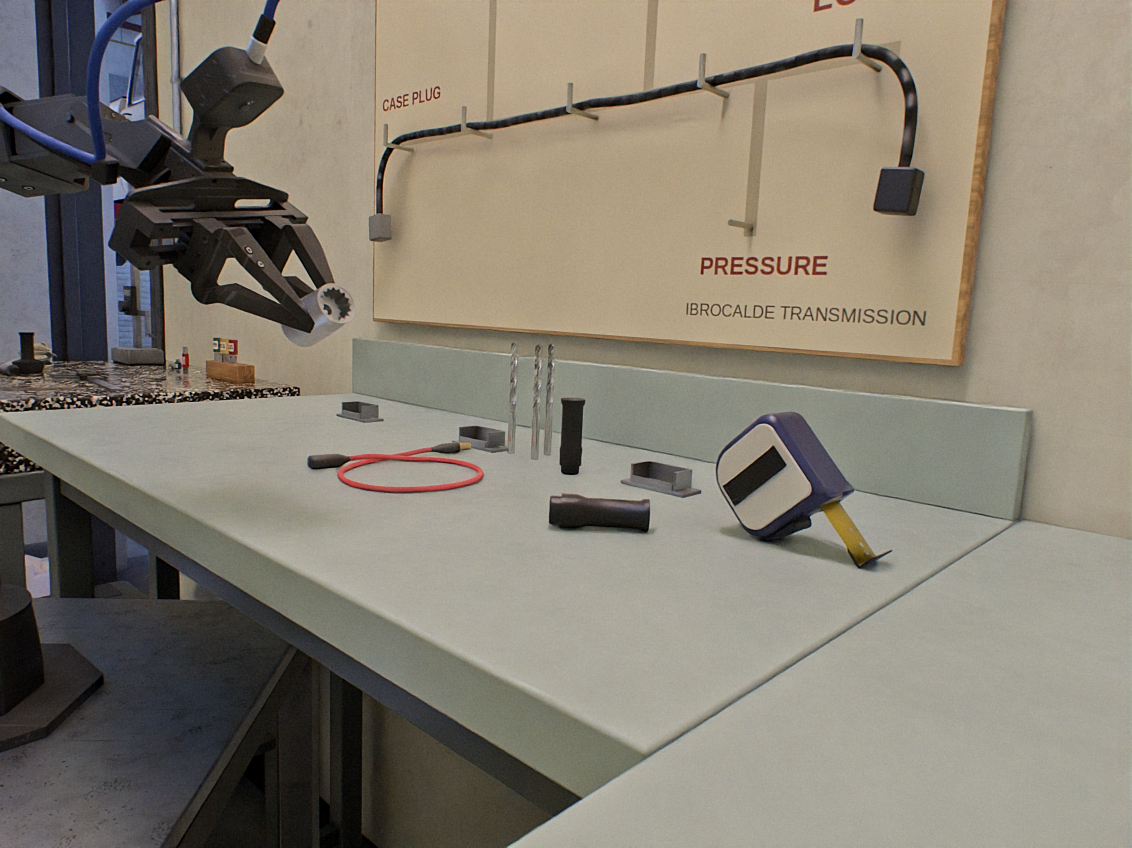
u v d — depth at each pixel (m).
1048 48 0.605
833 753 0.280
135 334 1.619
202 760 0.568
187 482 0.636
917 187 0.629
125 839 0.483
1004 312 0.639
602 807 0.244
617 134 0.868
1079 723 0.310
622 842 0.229
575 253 0.924
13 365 1.319
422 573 0.447
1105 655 0.376
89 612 0.818
